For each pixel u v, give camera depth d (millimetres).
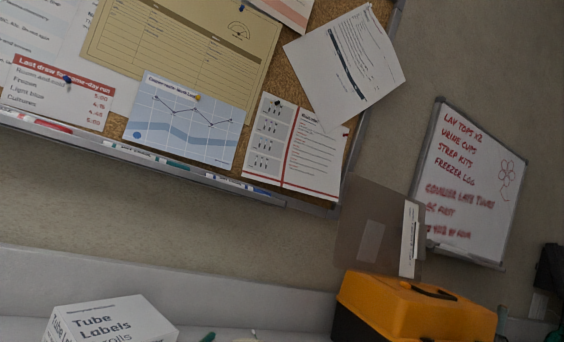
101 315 357
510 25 937
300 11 554
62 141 355
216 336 496
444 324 553
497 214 968
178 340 450
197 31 473
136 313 385
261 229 575
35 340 358
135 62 435
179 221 499
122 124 436
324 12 587
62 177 417
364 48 637
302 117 582
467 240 896
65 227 424
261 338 537
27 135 395
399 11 664
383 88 651
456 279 912
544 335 1217
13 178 392
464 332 588
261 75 529
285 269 609
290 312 599
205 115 489
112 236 453
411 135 759
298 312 609
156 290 471
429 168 781
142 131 443
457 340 578
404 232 699
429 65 769
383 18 663
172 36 456
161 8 445
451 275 897
